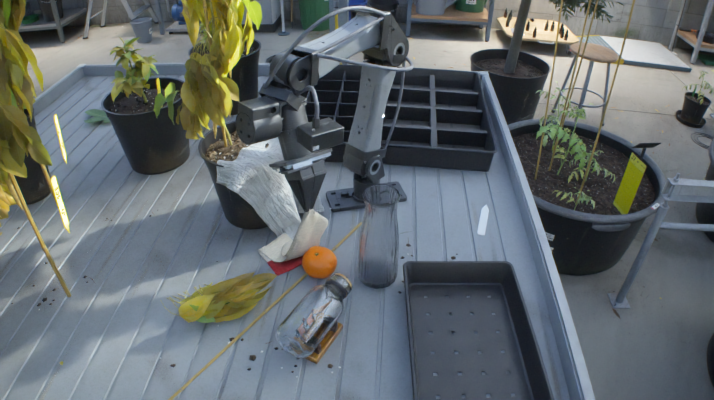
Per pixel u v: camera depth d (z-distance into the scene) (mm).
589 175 2073
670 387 1541
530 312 900
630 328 1768
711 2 3915
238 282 844
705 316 1796
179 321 874
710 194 1558
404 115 1507
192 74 894
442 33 4635
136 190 1208
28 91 638
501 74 2881
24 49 612
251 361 809
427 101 1615
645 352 1672
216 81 903
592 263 1949
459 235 1082
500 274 946
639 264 1735
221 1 903
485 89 1665
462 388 766
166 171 1273
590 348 1701
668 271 2018
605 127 3121
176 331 855
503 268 938
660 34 4657
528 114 2898
